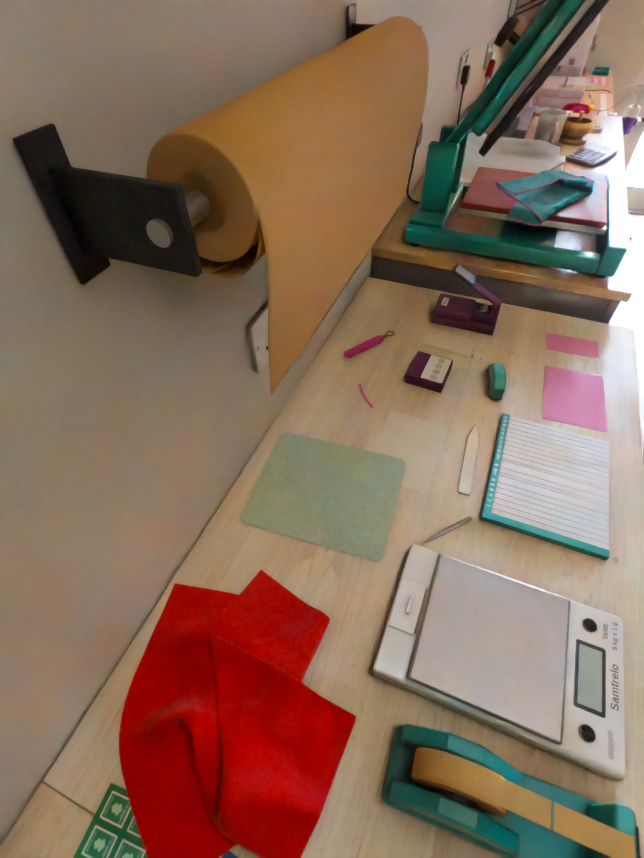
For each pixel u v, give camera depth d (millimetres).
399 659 521
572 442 749
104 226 315
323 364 903
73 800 464
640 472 716
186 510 611
